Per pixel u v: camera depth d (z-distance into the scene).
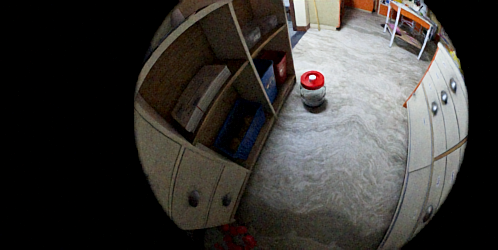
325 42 1.534
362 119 0.972
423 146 0.546
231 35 0.421
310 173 0.818
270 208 0.709
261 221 0.656
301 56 1.403
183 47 0.347
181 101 0.386
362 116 0.984
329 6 1.360
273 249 0.527
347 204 0.683
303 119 1.017
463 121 0.199
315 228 0.617
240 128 0.860
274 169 0.848
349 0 2.309
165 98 0.337
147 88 0.218
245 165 0.775
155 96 0.276
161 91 0.305
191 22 0.190
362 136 0.906
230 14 0.325
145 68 0.105
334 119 0.994
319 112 1.035
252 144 0.837
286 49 0.908
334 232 0.585
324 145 0.905
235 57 0.541
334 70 1.252
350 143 0.891
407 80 1.144
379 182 0.722
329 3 1.315
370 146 0.861
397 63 1.292
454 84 0.271
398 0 1.145
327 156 0.864
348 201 0.693
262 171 0.844
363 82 1.153
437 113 0.453
